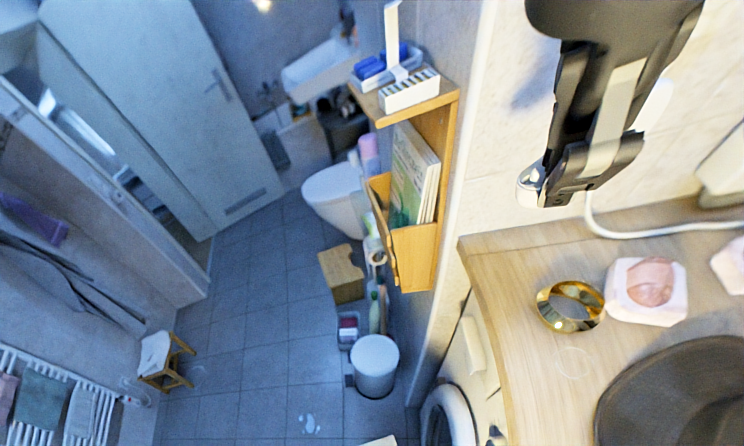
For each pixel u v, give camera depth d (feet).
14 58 1.916
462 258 0.855
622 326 0.380
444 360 1.740
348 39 1.527
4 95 1.781
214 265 6.447
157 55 2.368
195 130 3.813
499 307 0.705
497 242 0.699
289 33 2.493
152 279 5.792
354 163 2.630
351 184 2.705
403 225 1.141
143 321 5.447
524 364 0.633
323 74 1.854
